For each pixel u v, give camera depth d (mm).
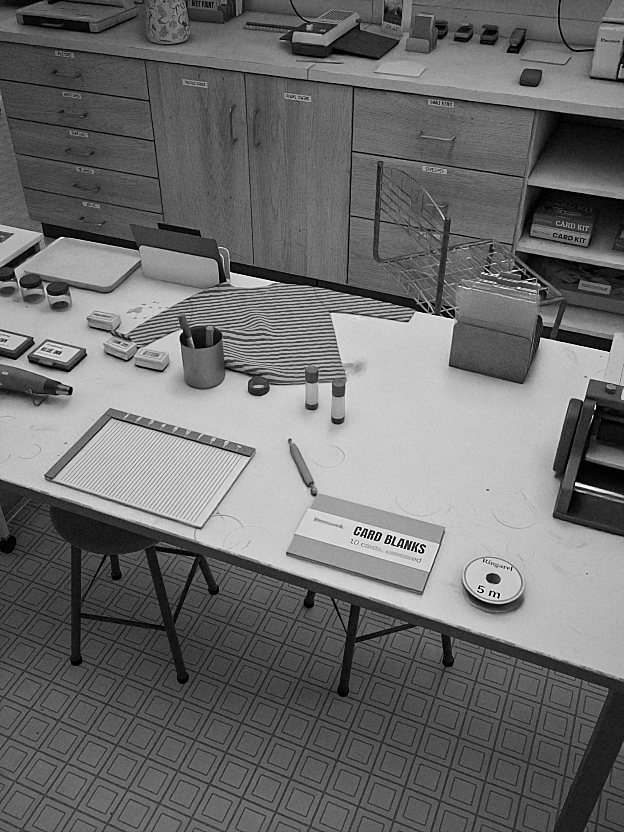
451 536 1296
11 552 2279
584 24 2928
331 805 1730
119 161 3277
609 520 1307
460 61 2812
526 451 1454
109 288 1872
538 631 1156
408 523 1308
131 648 2034
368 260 3099
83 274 1941
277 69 2787
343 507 1336
